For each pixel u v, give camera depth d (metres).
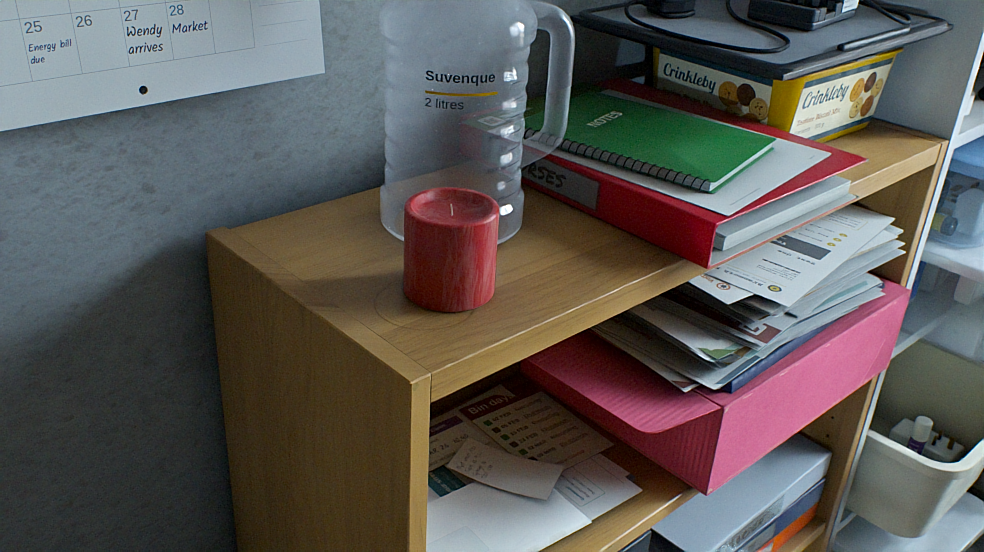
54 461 0.793
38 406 0.763
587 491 0.960
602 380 0.952
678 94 1.060
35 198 0.696
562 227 0.827
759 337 0.937
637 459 1.021
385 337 0.653
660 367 0.948
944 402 1.565
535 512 0.921
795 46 0.895
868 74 1.046
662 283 0.775
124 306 0.781
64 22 0.628
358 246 0.774
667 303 0.991
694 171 0.813
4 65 0.611
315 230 0.796
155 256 0.783
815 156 0.897
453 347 0.646
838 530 1.418
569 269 0.757
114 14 0.648
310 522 0.793
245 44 0.721
